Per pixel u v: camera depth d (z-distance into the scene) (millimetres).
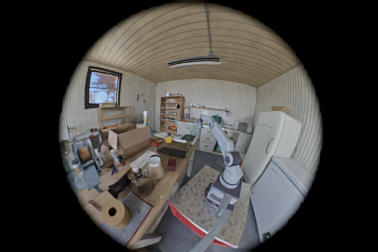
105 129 962
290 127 420
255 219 320
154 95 2830
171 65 1198
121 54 562
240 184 292
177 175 399
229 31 309
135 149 510
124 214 87
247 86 1749
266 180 540
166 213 549
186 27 354
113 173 259
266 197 397
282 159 464
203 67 1469
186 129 2231
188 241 235
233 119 2245
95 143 889
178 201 348
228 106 2184
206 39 563
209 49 791
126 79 1369
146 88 2280
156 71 1681
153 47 697
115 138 345
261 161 761
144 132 574
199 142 2216
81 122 484
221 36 440
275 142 570
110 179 215
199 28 364
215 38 508
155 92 2828
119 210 89
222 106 2250
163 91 2736
